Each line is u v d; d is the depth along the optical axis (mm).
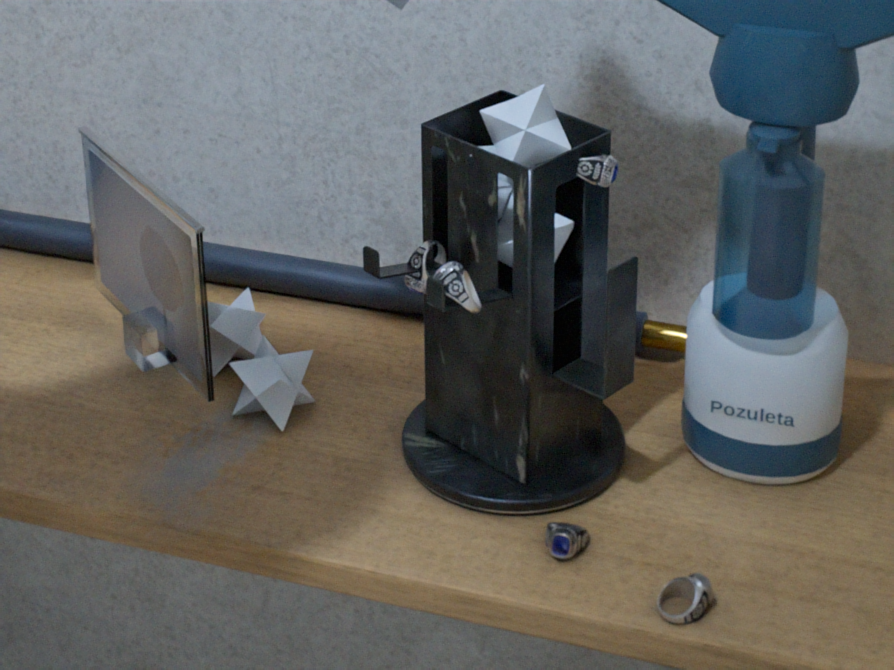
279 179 1288
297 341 1216
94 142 1198
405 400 1149
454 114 1037
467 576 990
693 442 1074
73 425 1133
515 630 978
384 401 1148
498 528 1028
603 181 993
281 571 1020
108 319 1249
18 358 1206
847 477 1063
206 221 1325
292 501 1056
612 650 960
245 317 1180
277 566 1020
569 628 964
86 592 1515
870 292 1162
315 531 1030
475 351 1042
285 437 1115
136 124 1314
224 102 1280
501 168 980
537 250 988
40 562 1521
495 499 1034
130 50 1291
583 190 1005
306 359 1131
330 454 1097
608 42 1159
